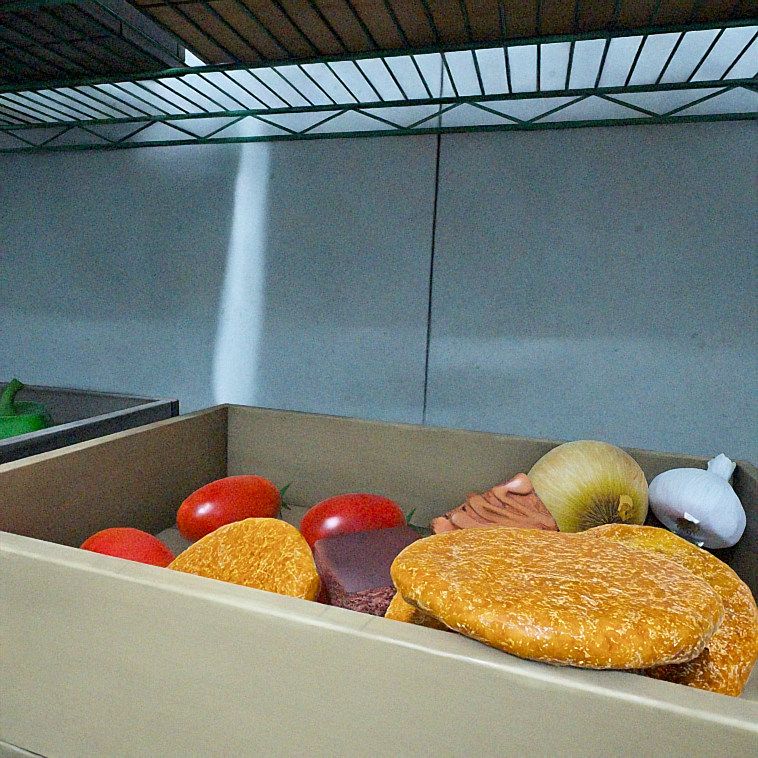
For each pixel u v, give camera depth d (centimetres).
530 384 55.2
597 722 14.7
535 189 52.7
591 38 37.9
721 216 48.7
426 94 54.5
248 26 40.0
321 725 17.5
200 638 18.6
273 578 24.1
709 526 34.4
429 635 16.7
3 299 72.9
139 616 19.4
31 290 71.4
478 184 54.1
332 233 59.0
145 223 65.3
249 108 59.8
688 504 34.7
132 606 19.4
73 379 71.3
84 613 20.2
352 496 38.9
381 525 37.8
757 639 21.2
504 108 52.6
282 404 63.3
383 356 59.1
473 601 16.6
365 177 57.2
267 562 25.1
